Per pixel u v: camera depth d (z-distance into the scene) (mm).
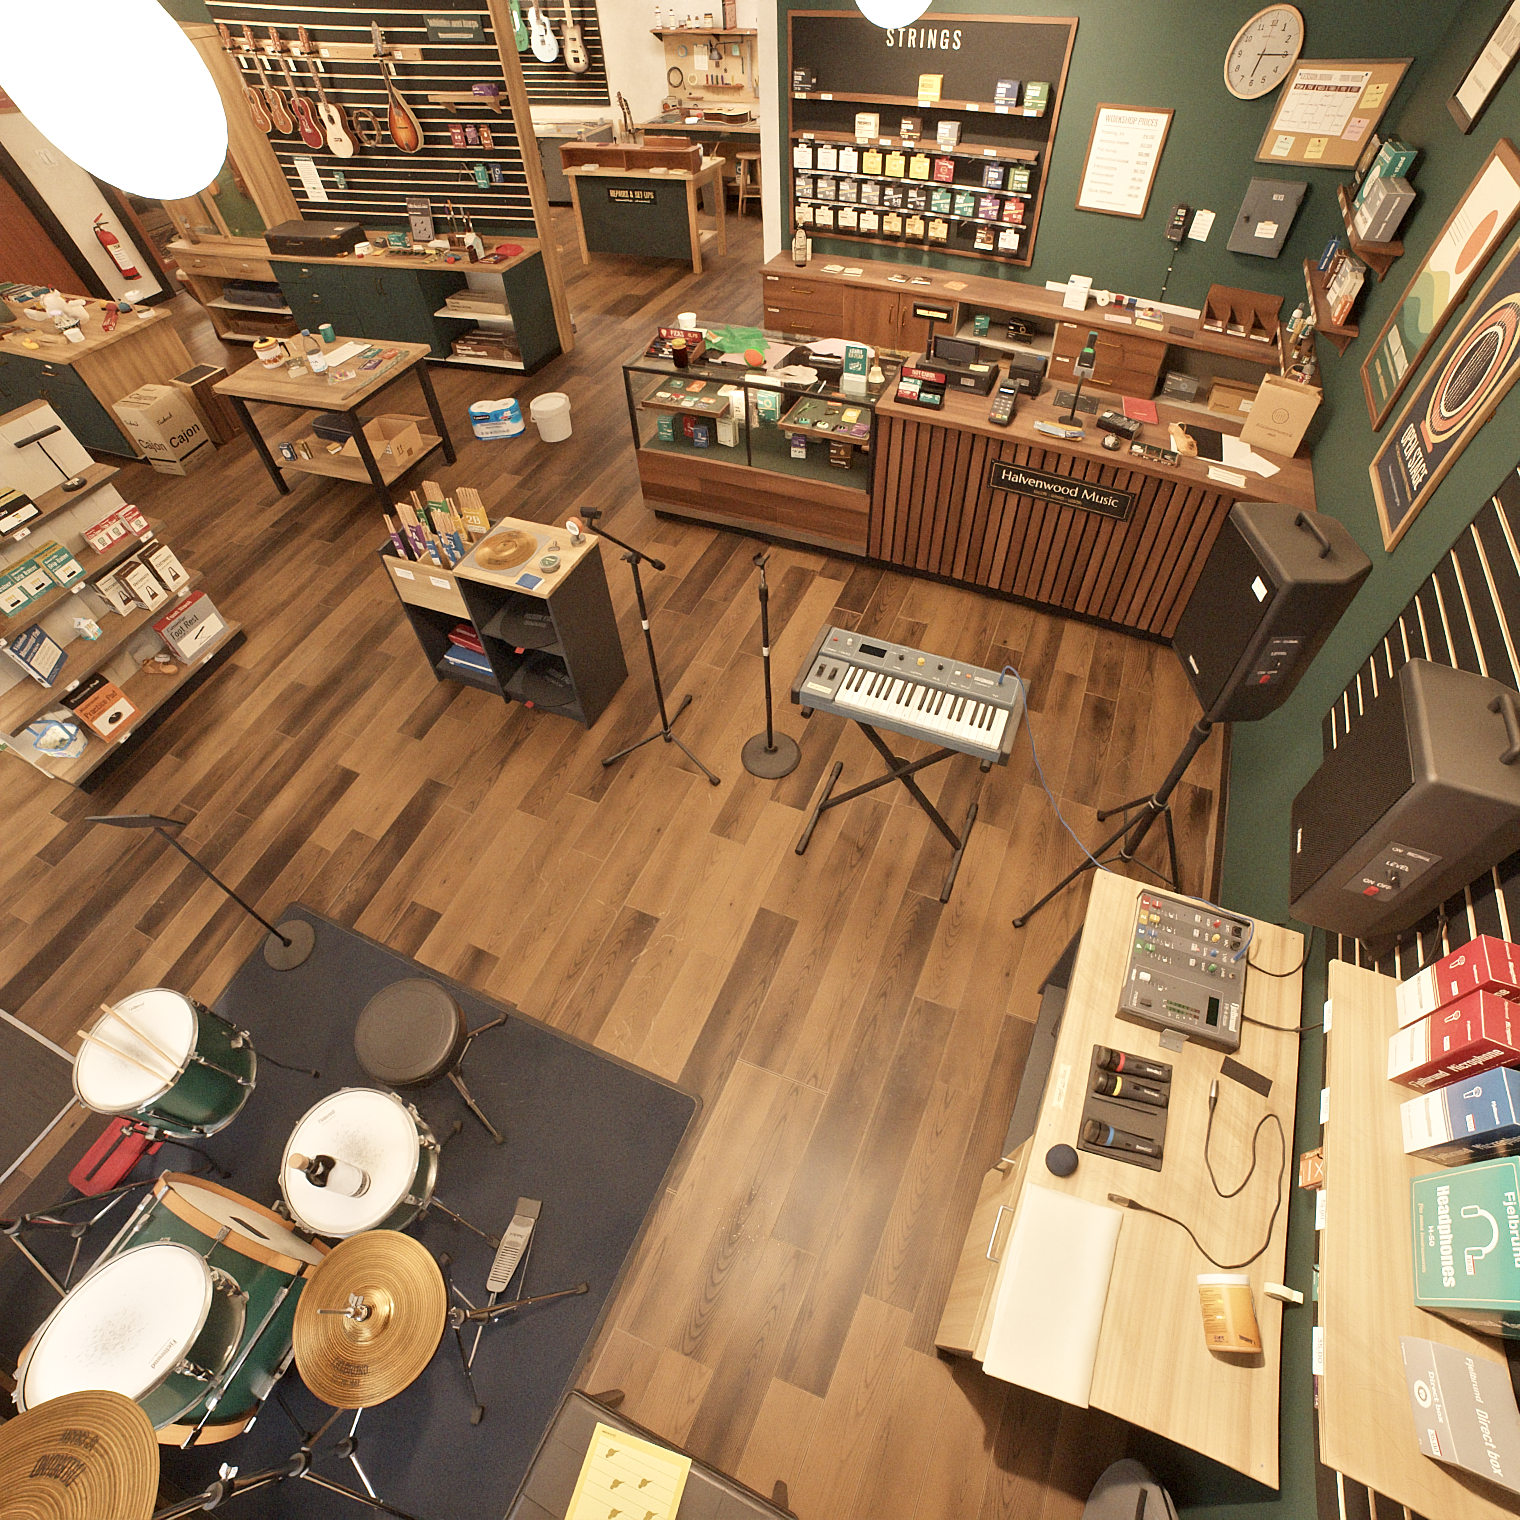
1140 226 3908
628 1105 2532
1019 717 2376
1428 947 1416
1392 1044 1232
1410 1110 1152
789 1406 2002
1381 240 2683
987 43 3539
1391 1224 1078
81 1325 1453
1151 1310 1474
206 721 3626
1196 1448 1332
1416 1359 957
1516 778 1072
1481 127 2351
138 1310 1478
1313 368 3074
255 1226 2070
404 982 2241
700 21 7007
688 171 6219
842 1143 2450
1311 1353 1369
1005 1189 1908
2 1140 2437
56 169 6365
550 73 7840
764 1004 2742
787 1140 2461
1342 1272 1044
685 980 2801
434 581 3089
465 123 4660
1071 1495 1855
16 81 915
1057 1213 1595
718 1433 1965
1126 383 4256
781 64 3945
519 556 2979
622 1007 2744
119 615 3438
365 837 3191
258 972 2818
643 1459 1558
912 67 3728
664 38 7214
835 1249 2257
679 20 6962
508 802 3283
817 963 2829
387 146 4969
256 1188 2348
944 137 3830
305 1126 1875
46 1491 1064
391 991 2224
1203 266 3929
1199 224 3787
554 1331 2119
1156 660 3694
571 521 2932
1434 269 2311
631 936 2908
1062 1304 1488
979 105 3637
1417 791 1109
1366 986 1309
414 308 5419
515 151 4697
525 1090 2562
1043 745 3394
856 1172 2394
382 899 3013
